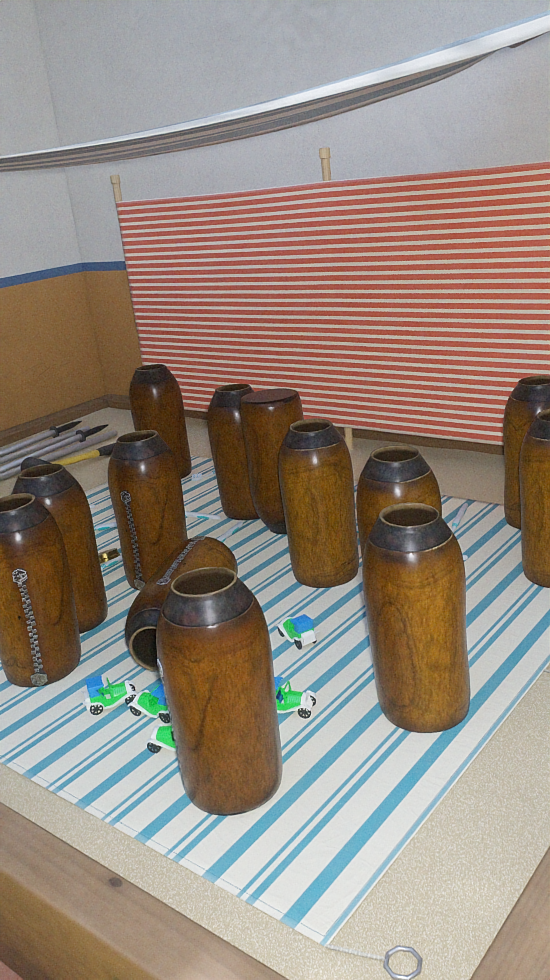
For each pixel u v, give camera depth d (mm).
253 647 956
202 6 2299
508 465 1664
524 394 1600
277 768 1037
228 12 2256
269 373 2359
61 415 2863
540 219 1770
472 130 1963
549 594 1438
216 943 829
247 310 2331
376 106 2088
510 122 1905
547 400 1582
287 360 2305
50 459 2458
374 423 2197
